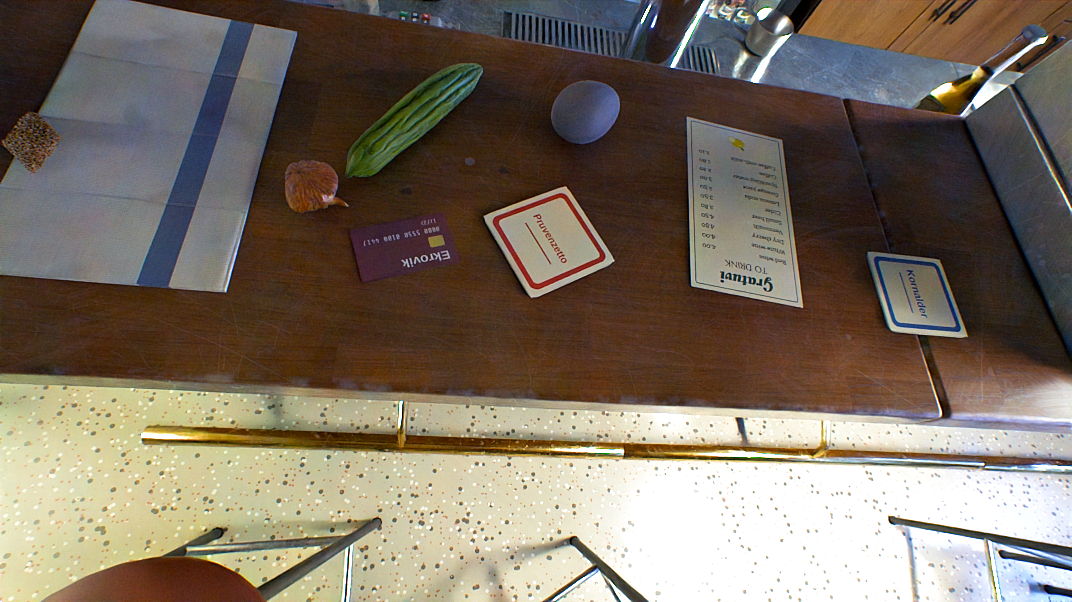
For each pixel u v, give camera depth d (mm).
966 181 625
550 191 495
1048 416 505
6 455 1221
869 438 1688
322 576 1242
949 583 1543
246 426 1341
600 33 862
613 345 444
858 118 635
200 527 1234
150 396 1326
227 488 1277
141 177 419
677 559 1418
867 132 627
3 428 1241
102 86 446
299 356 389
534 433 1481
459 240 456
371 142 441
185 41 481
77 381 373
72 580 1152
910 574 1530
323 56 510
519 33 802
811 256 529
